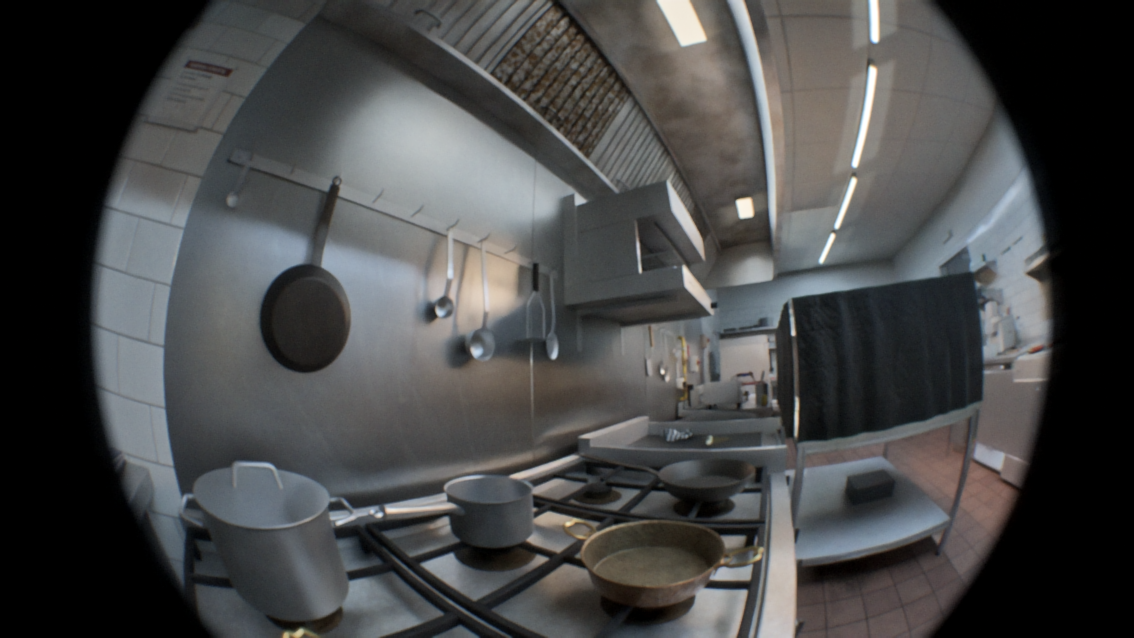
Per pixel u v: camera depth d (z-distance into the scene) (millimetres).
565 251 1249
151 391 124
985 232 804
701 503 593
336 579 192
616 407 1488
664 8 755
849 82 983
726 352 3621
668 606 292
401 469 587
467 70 737
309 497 234
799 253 3878
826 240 3325
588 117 1185
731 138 1550
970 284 508
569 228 1255
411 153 686
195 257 240
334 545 225
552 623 278
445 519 572
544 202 1175
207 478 138
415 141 694
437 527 549
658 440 1370
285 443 377
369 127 571
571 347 1221
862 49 681
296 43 319
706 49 954
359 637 160
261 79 278
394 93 620
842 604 524
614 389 1489
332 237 514
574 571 423
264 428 346
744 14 566
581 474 1036
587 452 1073
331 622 159
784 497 545
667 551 393
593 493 777
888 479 1002
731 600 274
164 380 161
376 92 571
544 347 1083
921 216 2045
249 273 352
